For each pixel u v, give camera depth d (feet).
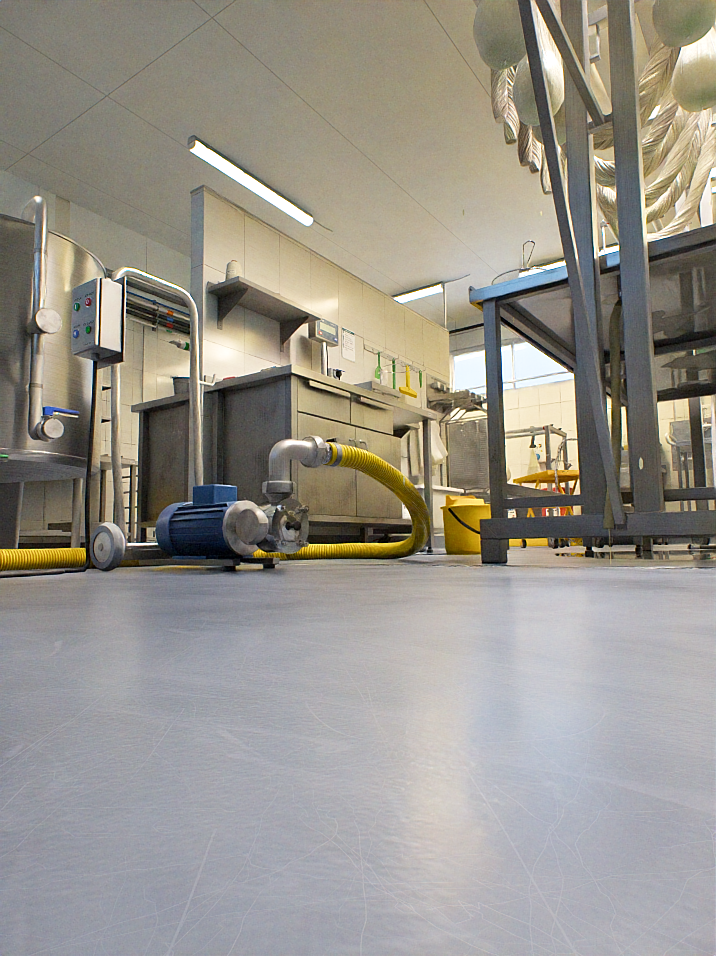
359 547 7.836
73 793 0.490
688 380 9.921
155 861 0.382
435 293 27.092
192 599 2.260
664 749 0.571
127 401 20.726
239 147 17.041
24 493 17.751
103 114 15.723
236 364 10.929
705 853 0.383
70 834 0.420
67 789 0.498
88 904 0.338
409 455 15.693
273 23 13.078
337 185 18.878
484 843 0.397
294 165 17.866
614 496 4.821
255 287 10.324
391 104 15.480
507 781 0.498
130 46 13.636
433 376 17.057
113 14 12.838
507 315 6.465
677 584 2.661
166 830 0.422
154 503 11.124
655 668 0.928
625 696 0.764
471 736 0.613
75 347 5.451
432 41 13.598
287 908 0.330
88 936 0.311
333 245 22.621
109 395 20.194
